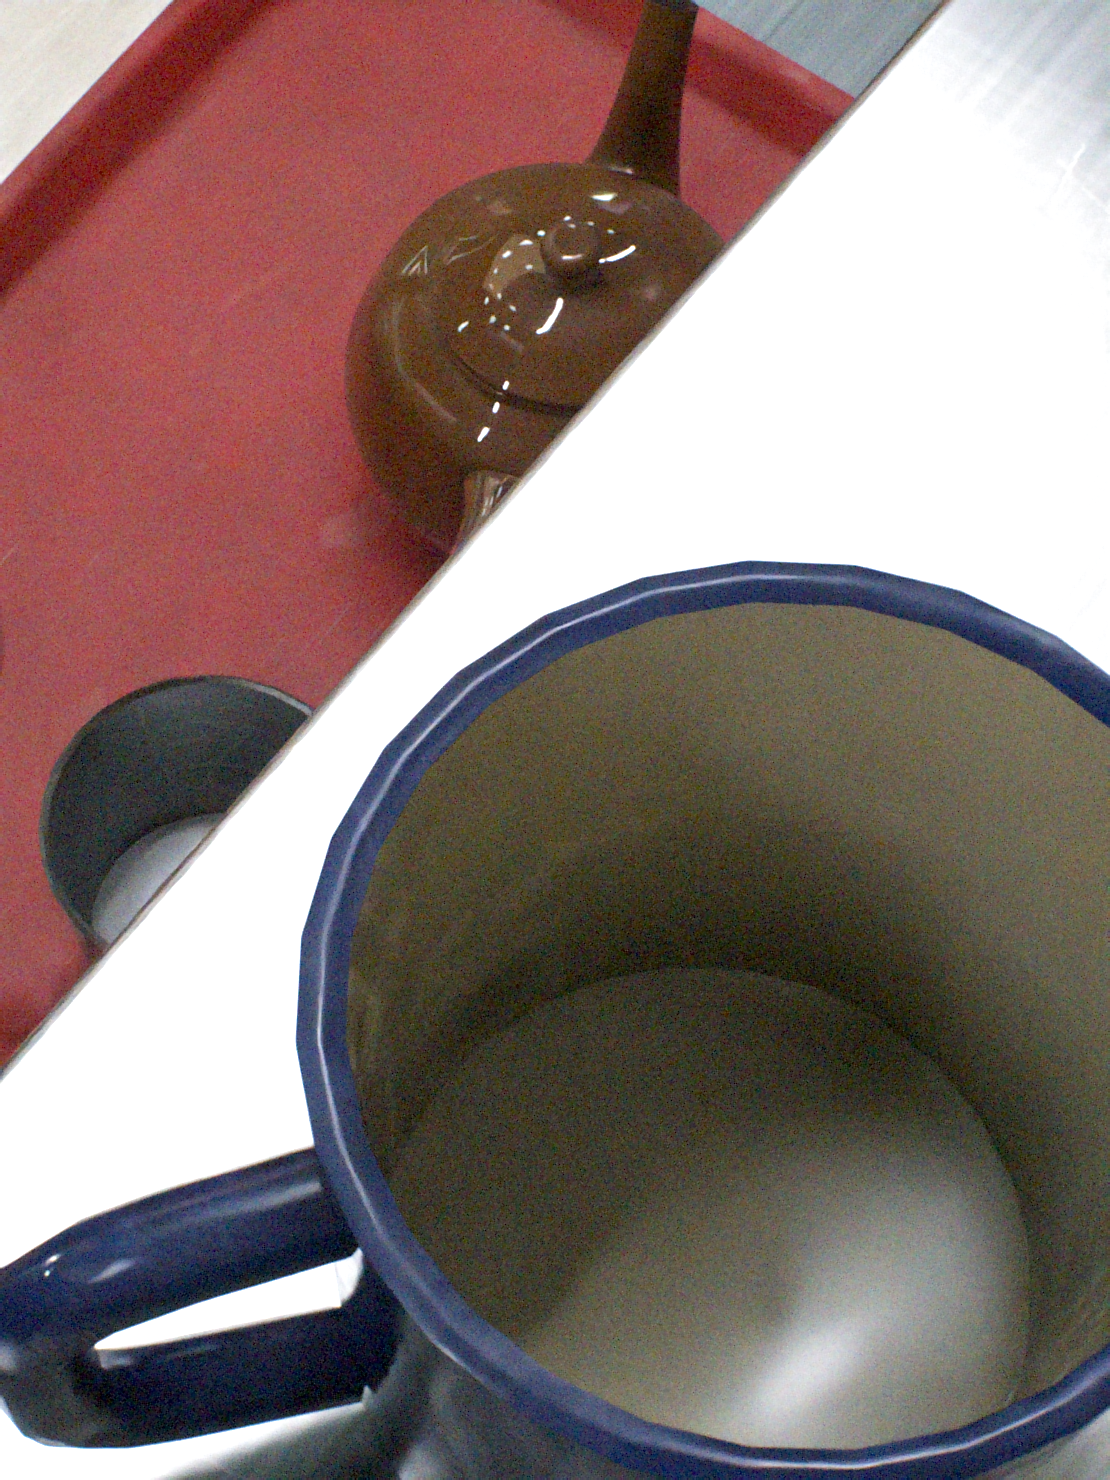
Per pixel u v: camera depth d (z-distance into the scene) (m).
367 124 1.029
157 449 0.983
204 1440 0.357
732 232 1.017
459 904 0.323
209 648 0.959
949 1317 0.359
